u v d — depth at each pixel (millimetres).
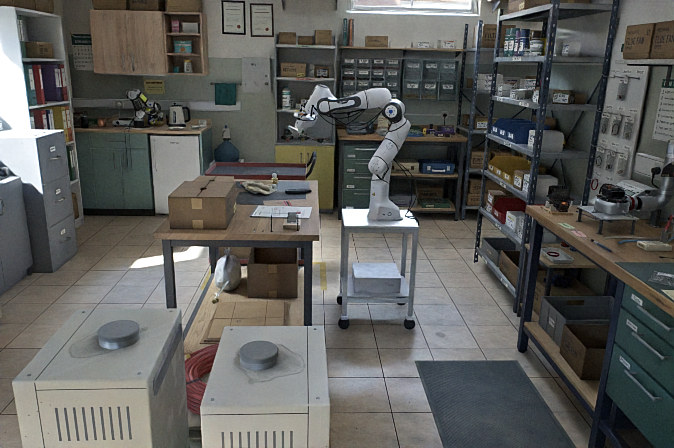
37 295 3739
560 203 2741
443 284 4094
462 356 3084
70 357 1331
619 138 3073
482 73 5921
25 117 4290
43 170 3962
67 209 4357
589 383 2486
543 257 3223
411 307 3336
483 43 5358
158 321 1524
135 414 1271
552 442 2389
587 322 2728
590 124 3460
